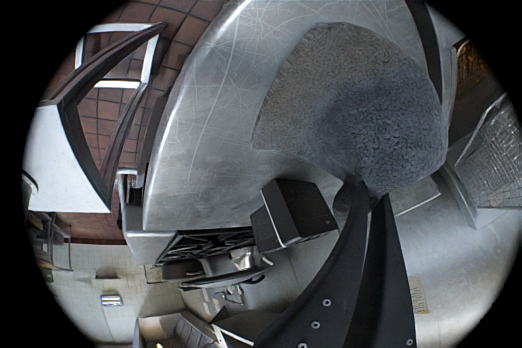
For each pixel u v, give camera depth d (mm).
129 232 234
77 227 1737
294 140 122
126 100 678
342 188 115
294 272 816
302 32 54
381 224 71
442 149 58
